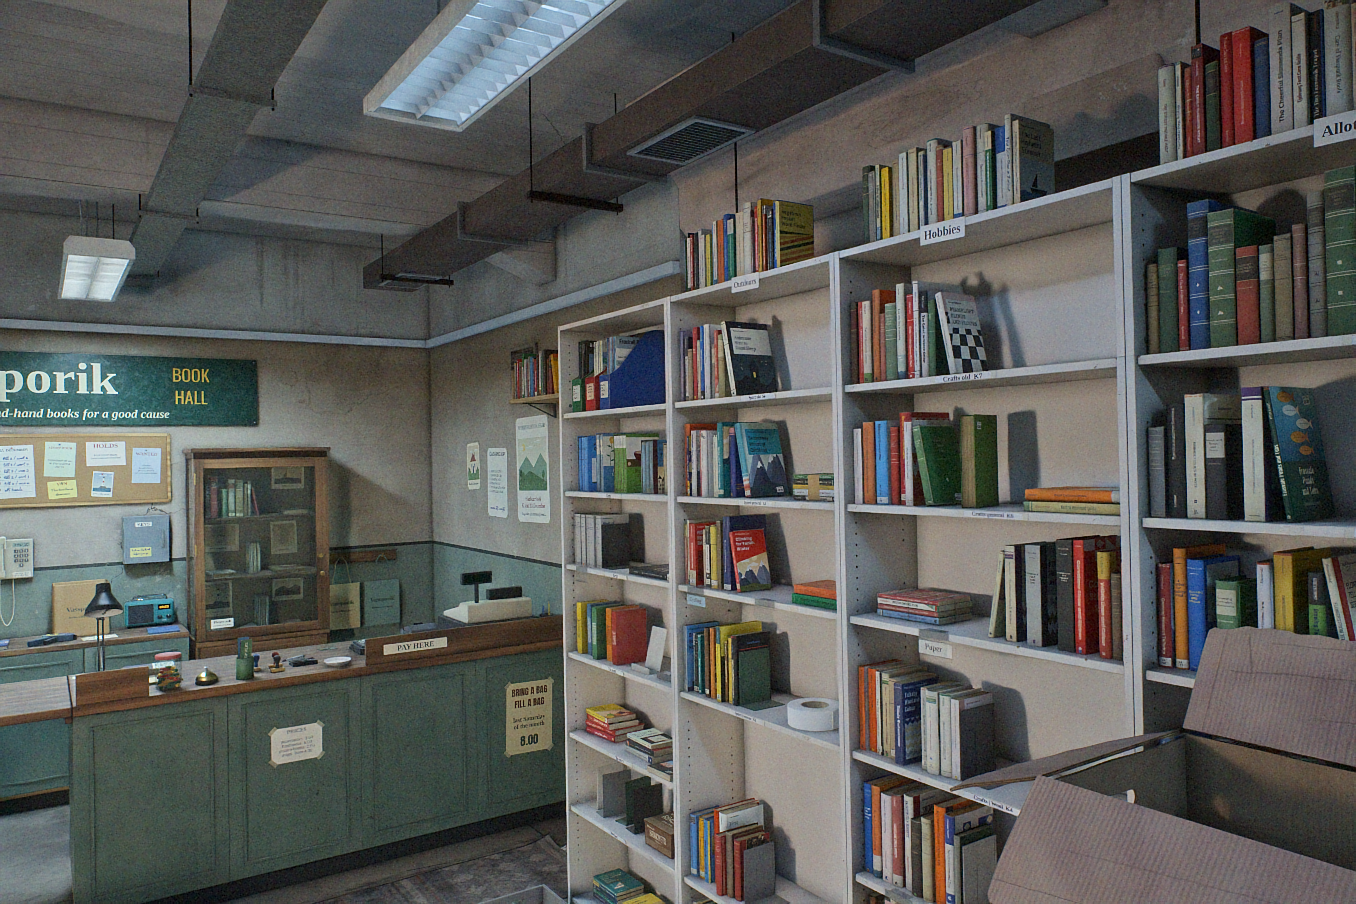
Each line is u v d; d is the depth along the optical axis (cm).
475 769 463.3
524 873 424.6
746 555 297.3
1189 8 232.7
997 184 214.4
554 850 448.8
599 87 382.3
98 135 397.9
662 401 365.9
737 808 310.5
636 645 359.3
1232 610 174.3
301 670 426.0
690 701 317.2
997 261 240.9
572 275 500.7
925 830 231.8
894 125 312.6
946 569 255.4
